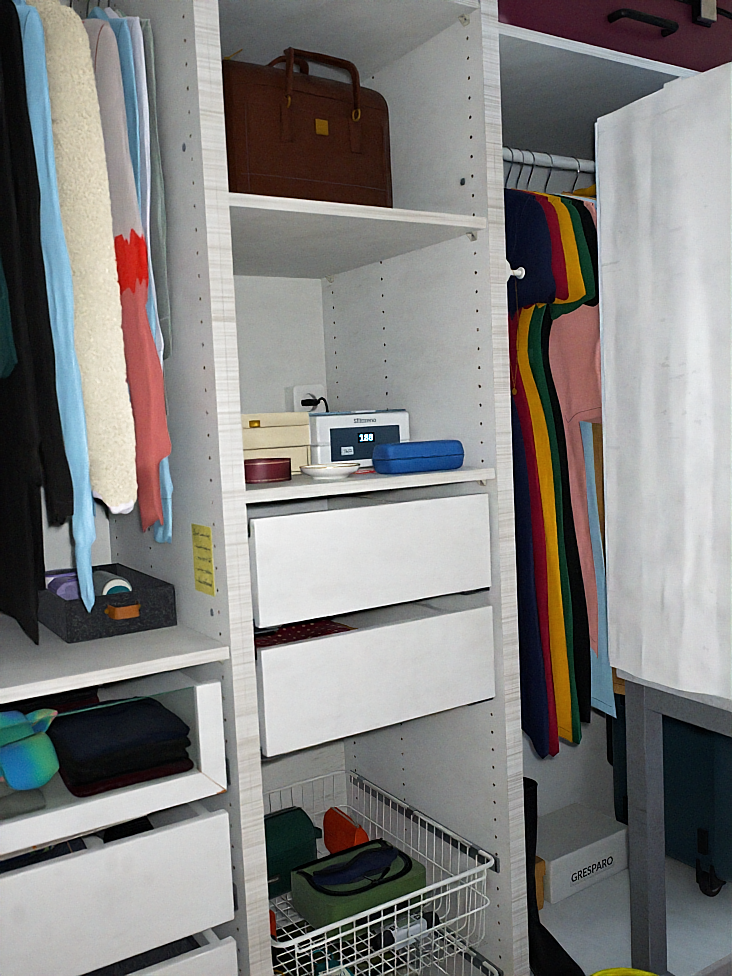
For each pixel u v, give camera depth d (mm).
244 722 1290
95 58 1308
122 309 1297
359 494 1903
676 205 1403
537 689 1708
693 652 1446
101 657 1246
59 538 1693
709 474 1403
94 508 1628
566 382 1789
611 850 2249
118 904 1206
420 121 1621
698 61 1839
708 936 1987
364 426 1642
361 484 1383
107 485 1221
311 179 1372
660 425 1466
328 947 1787
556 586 1733
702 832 2117
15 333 1180
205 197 1226
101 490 1240
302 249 1603
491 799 1605
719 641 1416
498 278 1505
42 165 1244
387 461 1467
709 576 1418
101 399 1221
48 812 1154
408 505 1435
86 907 1183
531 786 1955
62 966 1170
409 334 1703
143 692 1504
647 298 1472
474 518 1508
